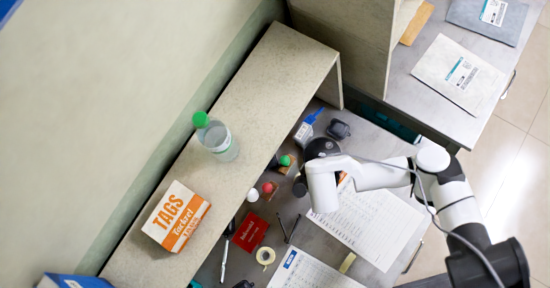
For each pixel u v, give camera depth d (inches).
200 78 44.64
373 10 41.36
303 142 58.31
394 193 57.42
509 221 82.12
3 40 23.80
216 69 46.39
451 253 36.62
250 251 57.61
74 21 27.66
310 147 59.56
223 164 46.06
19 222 32.22
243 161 45.82
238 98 47.79
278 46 48.76
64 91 30.01
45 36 26.27
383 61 49.06
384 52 47.16
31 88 27.34
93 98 32.93
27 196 31.72
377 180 43.47
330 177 43.92
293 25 54.32
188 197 43.17
